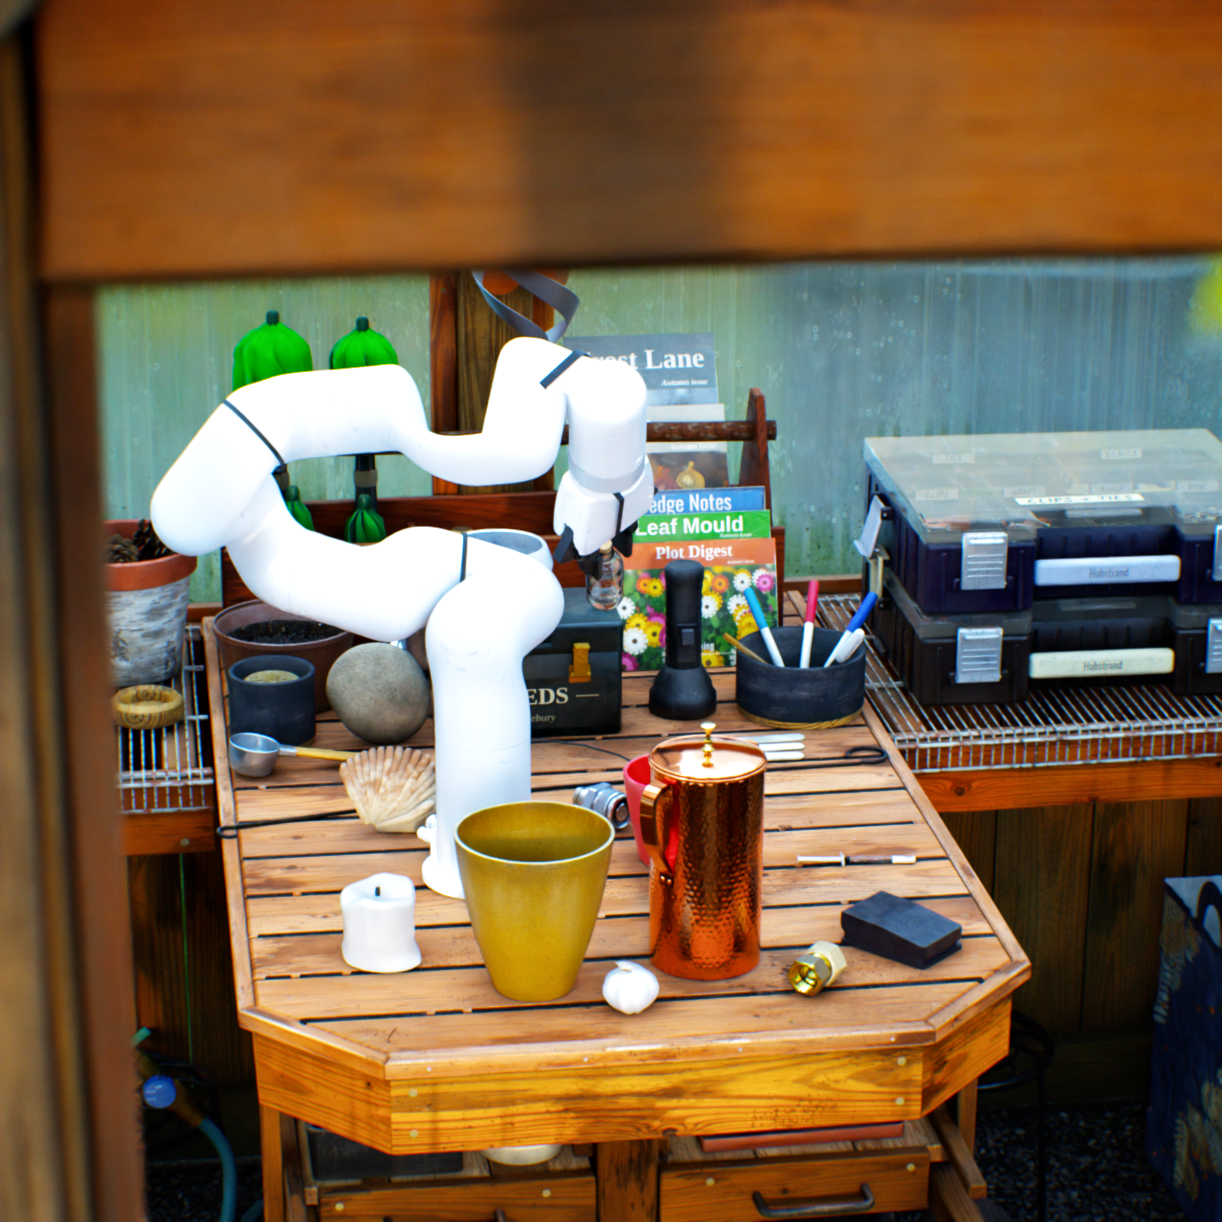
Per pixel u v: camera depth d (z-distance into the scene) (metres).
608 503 3.208
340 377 3.166
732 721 3.695
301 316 3.991
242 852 3.336
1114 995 4.504
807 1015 2.985
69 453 0.721
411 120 0.665
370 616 3.189
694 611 3.673
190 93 0.656
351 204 0.669
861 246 0.688
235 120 0.660
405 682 3.589
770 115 0.676
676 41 0.668
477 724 3.176
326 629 3.780
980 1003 3.025
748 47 0.670
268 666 3.643
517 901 2.940
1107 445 4.206
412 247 0.674
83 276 0.666
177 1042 4.316
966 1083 3.073
